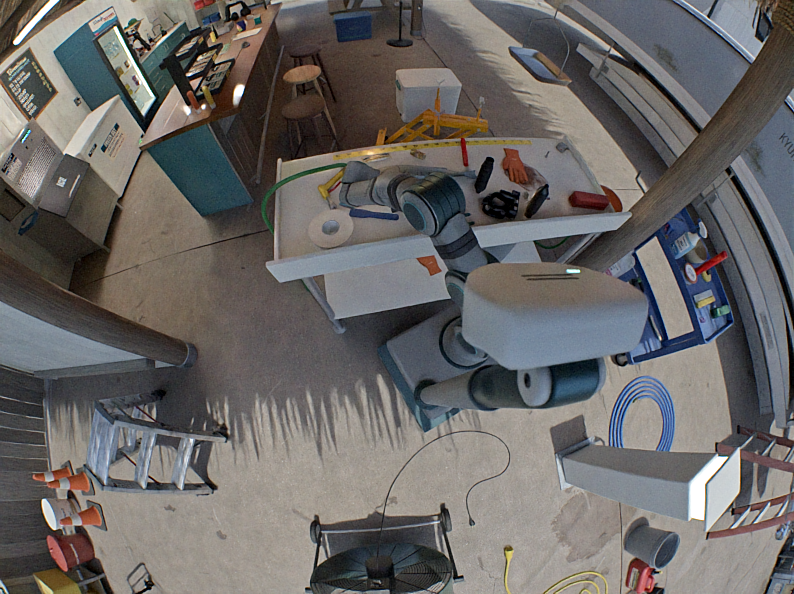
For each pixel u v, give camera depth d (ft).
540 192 3.060
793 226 2.464
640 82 7.386
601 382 0.481
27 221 3.540
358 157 3.864
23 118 2.753
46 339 2.553
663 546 3.153
